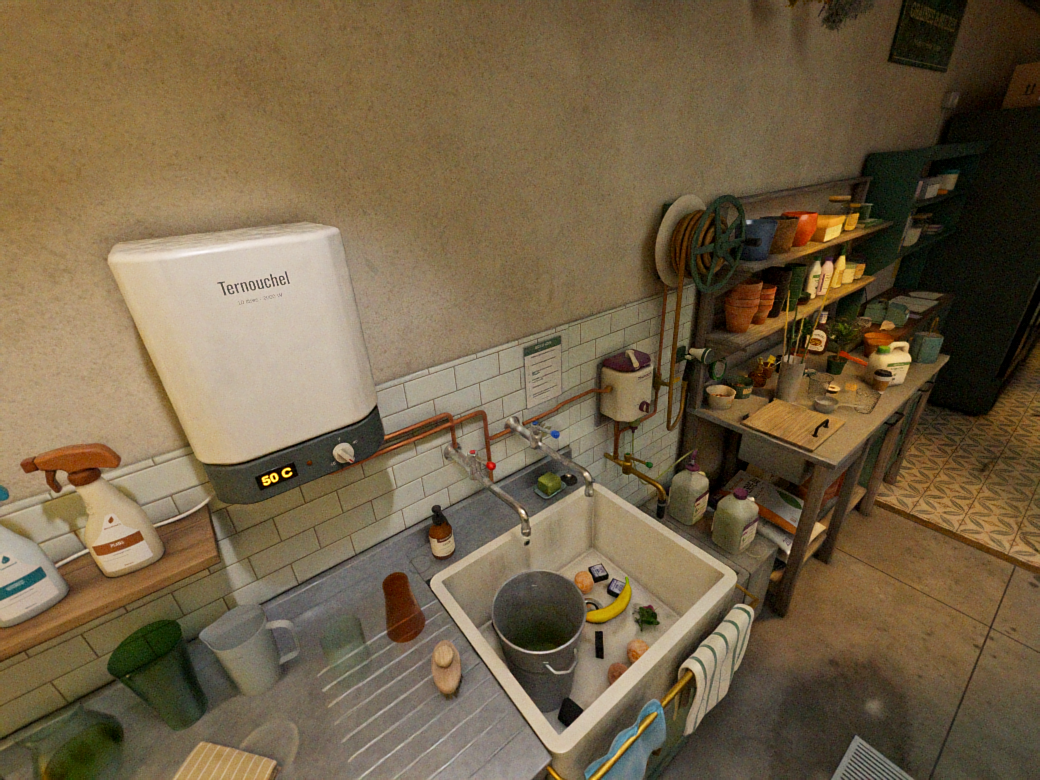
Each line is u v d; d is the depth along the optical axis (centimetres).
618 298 157.9
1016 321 304.8
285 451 78.6
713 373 200.5
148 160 74.3
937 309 296.3
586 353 155.4
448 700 95.0
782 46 169.0
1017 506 255.3
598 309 153.4
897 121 257.1
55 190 69.1
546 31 109.6
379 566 126.9
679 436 218.4
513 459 150.0
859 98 219.9
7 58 62.4
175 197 77.8
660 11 128.8
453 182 107.5
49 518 80.6
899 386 212.7
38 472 78.4
